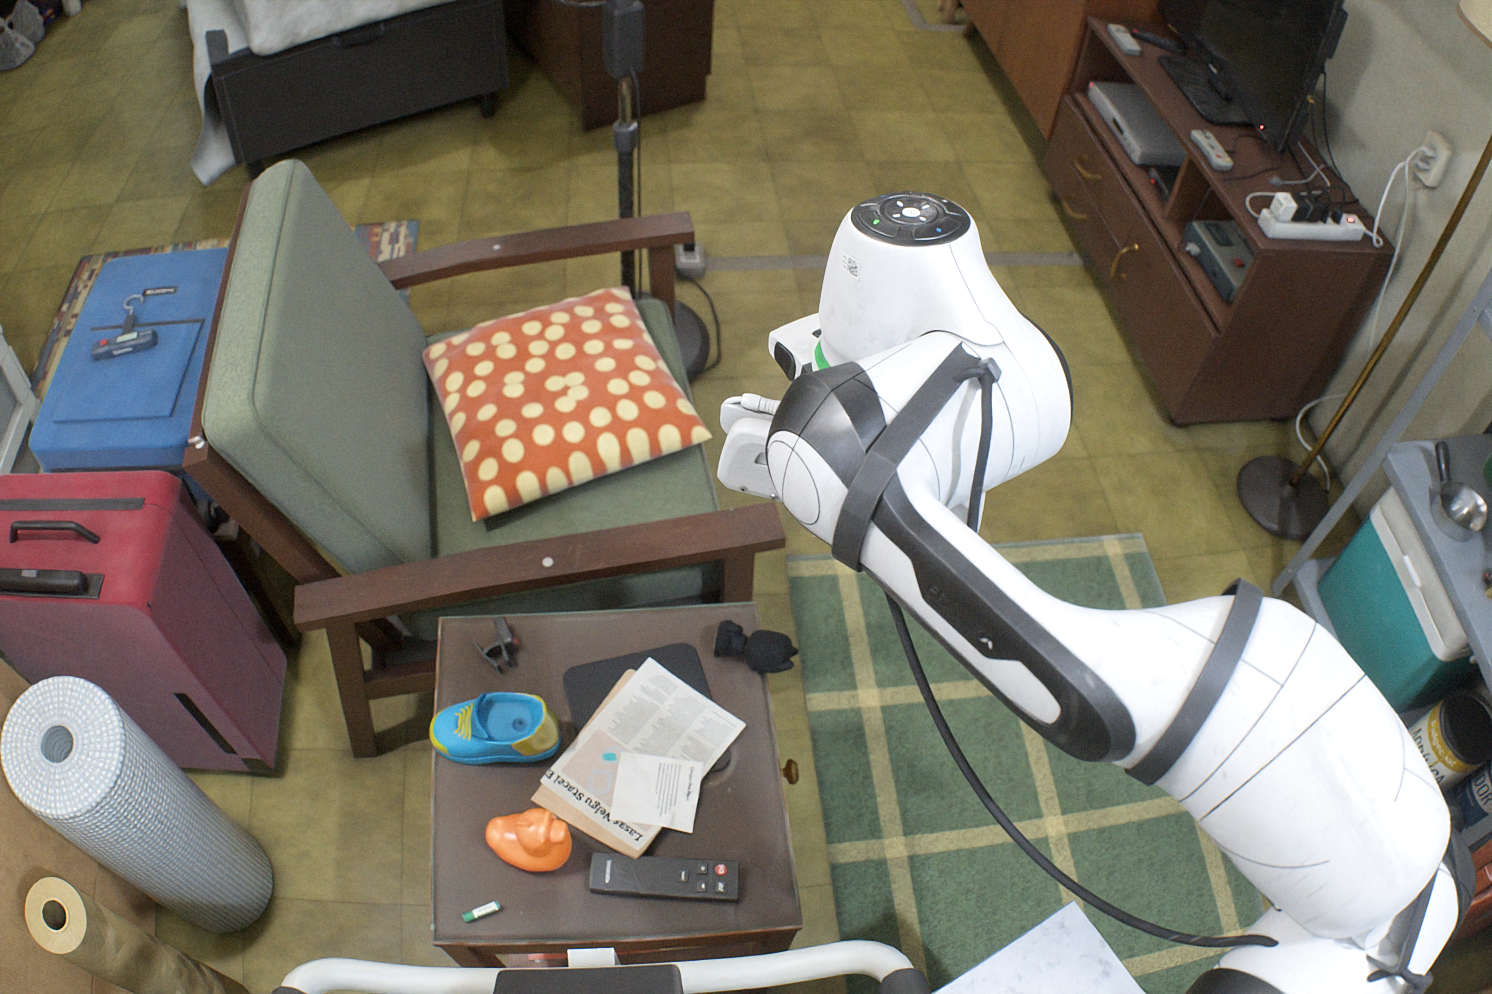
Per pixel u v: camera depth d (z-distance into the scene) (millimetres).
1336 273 1980
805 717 1821
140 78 3284
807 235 2772
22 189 2804
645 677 1221
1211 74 2334
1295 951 399
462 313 2484
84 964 893
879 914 1569
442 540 1547
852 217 574
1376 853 356
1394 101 1960
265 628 1653
